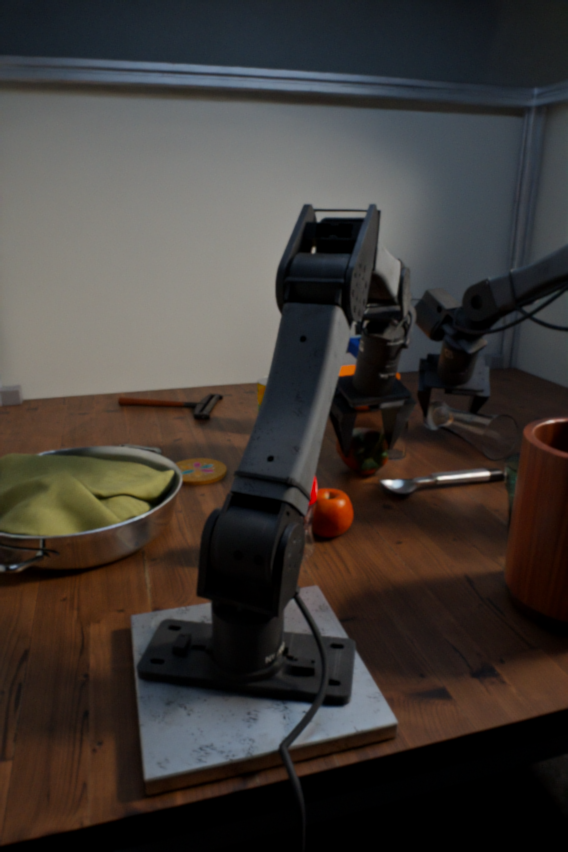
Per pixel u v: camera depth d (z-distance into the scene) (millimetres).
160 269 1374
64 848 420
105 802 436
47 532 693
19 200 1253
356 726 483
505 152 1507
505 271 1614
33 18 1390
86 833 421
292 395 558
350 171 1419
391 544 783
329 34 1559
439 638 609
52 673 561
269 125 1338
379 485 952
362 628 624
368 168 1428
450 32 1630
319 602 638
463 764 523
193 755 456
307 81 1301
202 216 1362
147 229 1339
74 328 1364
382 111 1394
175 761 451
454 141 1463
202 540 518
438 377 1076
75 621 633
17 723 504
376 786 501
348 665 535
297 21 1530
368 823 1294
